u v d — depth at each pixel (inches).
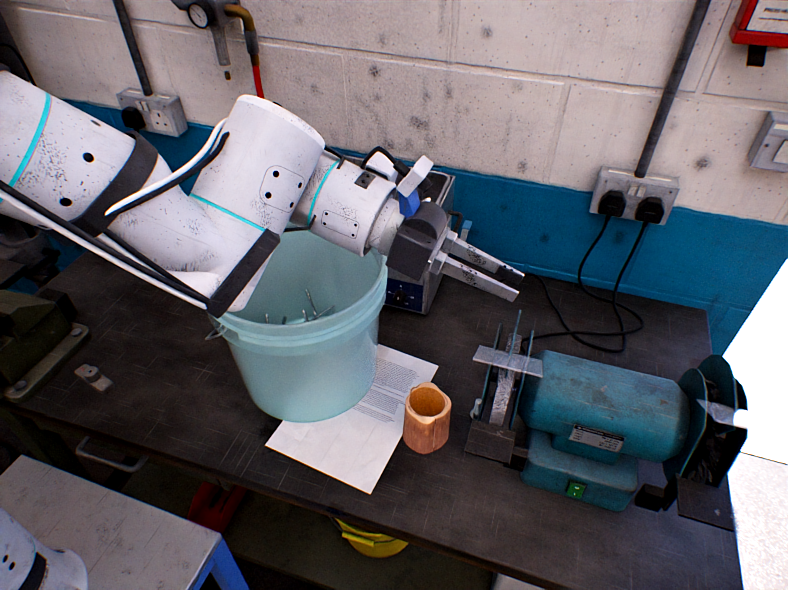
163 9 46.31
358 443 37.67
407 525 33.58
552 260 50.83
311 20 42.89
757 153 37.49
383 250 25.25
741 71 36.17
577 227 47.65
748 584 64.56
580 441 31.46
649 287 49.61
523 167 45.46
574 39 37.94
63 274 50.18
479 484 35.59
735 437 28.94
